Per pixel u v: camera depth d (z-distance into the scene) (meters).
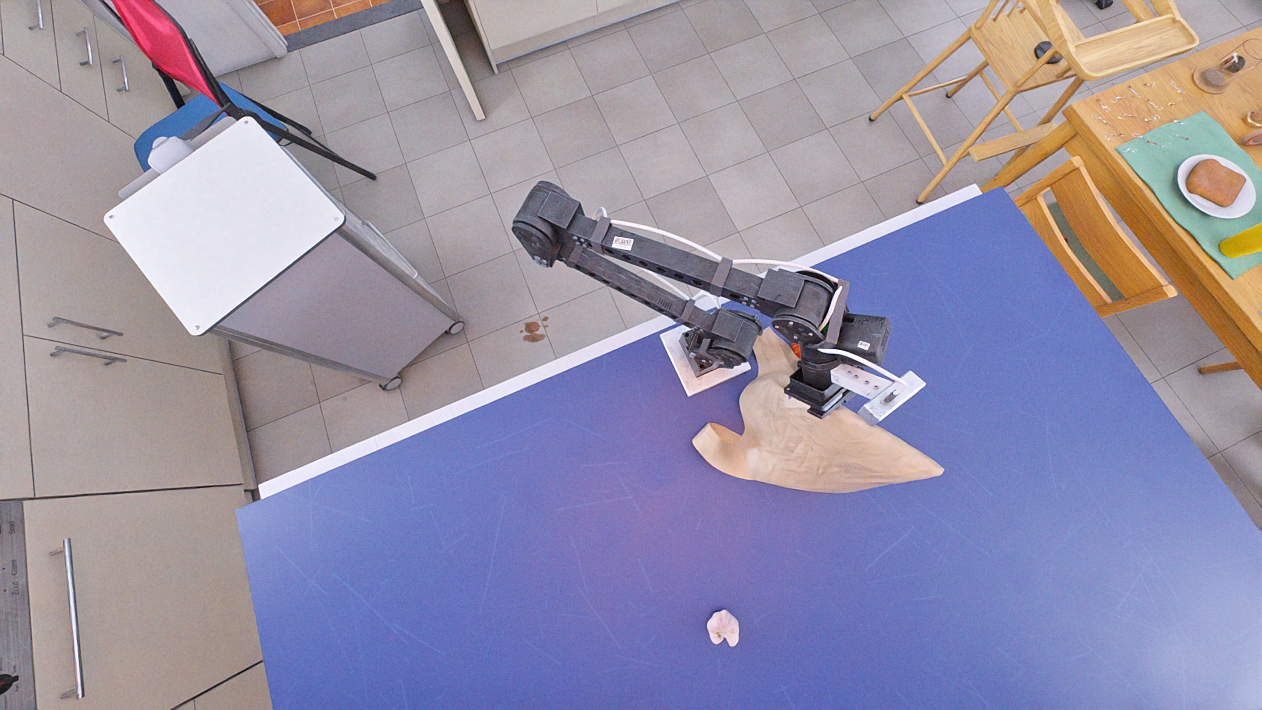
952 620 0.821
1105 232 1.060
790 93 2.232
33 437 1.118
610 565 0.852
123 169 1.697
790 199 2.077
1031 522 0.862
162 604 1.242
